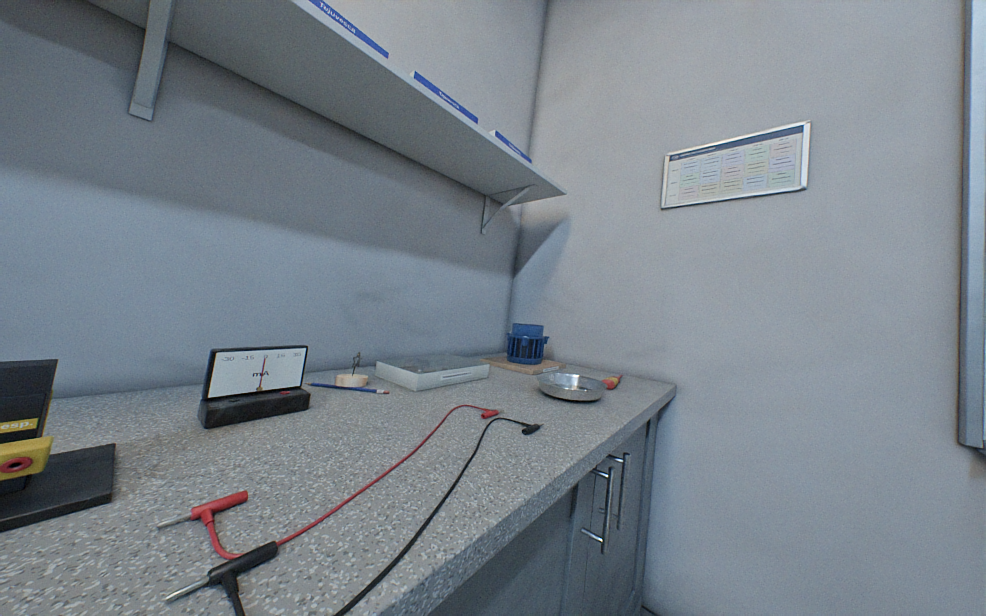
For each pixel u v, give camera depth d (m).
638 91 1.062
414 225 0.910
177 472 0.296
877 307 0.660
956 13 0.647
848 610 0.629
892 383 0.633
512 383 0.743
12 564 0.191
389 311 0.862
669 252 0.931
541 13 1.352
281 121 0.648
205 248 0.569
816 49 0.781
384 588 0.193
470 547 0.236
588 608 0.543
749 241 0.813
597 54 1.186
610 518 0.477
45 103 0.436
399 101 0.633
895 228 0.659
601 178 1.104
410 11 0.865
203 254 0.567
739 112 0.867
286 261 0.668
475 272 1.118
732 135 0.870
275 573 0.197
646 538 0.855
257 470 0.309
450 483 0.310
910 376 0.620
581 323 1.076
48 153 0.439
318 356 0.727
